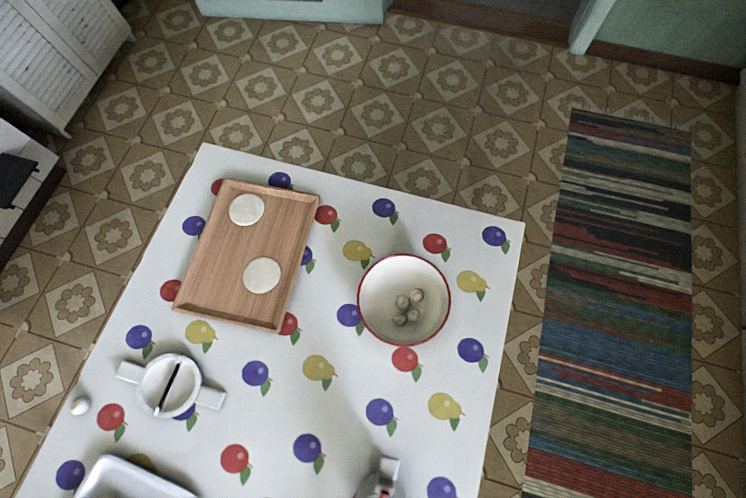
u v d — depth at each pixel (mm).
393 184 1700
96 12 1739
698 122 1806
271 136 1789
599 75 1904
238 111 1838
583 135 1779
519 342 1464
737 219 1635
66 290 1541
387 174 1717
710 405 1386
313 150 1762
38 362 1447
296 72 1918
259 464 660
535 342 1464
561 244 1596
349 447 668
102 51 1809
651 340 1462
